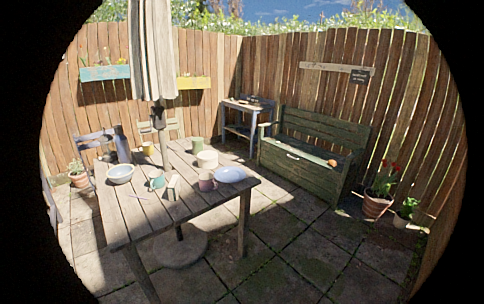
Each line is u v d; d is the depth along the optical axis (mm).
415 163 1694
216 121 3283
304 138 2637
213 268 1316
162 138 1050
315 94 2342
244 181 1098
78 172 1917
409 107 1623
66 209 1635
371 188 1854
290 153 2198
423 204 1702
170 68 883
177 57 2461
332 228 1728
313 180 2073
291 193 2200
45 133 1682
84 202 1776
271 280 1254
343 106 2118
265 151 2544
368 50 1757
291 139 2570
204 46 2652
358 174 2182
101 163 1156
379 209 1755
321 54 2140
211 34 2651
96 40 1759
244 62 3140
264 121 3144
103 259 1249
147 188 964
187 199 910
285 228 1709
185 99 2767
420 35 1359
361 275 1286
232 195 967
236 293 1159
